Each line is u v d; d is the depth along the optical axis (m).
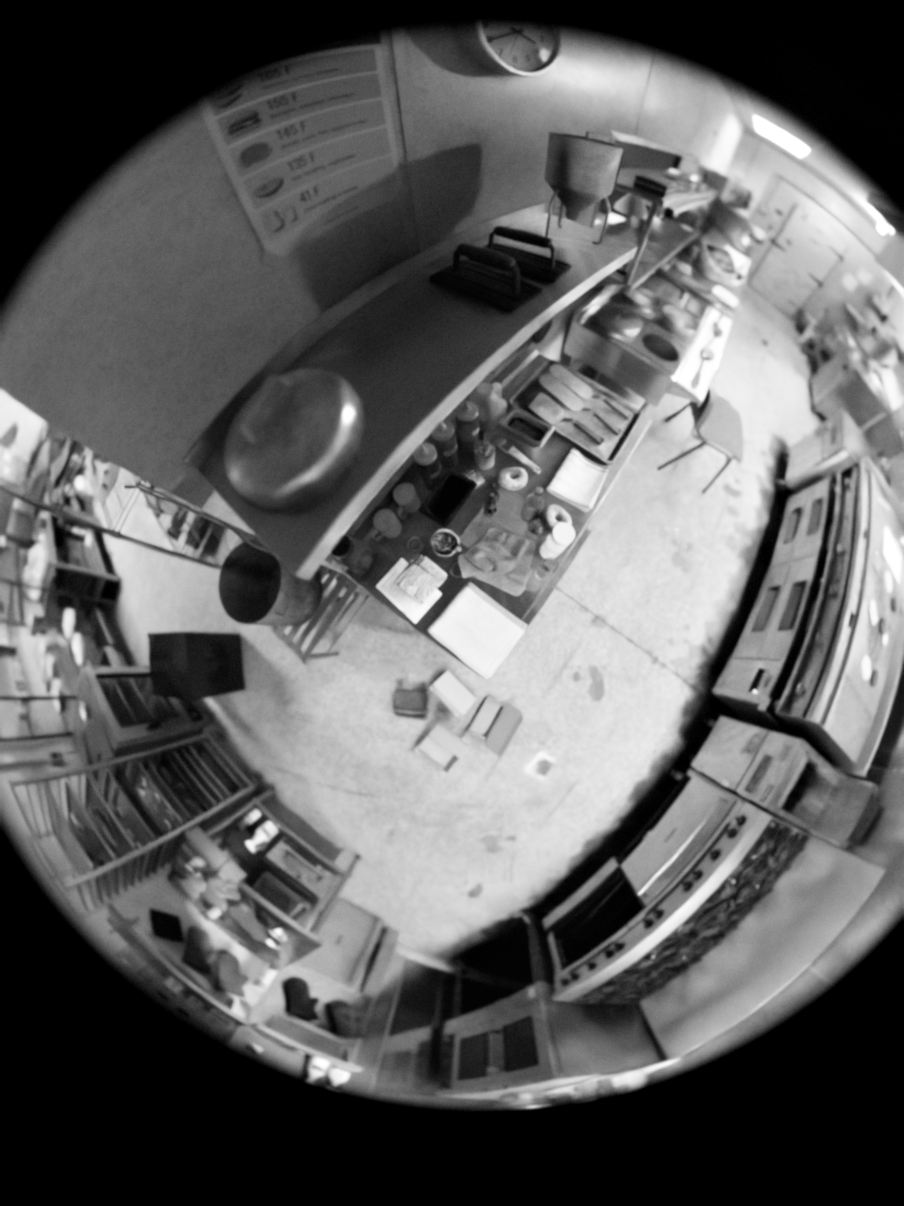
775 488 2.081
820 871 0.490
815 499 1.534
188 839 0.763
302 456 0.333
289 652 1.841
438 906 1.467
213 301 0.241
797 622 1.247
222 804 1.162
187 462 0.370
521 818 1.640
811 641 1.110
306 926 1.077
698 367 1.280
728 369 2.363
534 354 1.196
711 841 0.938
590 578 1.941
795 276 2.059
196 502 0.431
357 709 1.779
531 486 1.079
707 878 0.767
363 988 0.728
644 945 0.675
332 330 0.451
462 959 1.296
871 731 0.747
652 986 0.583
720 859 0.800
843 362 1.633
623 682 1.813
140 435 0.267
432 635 0.964
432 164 0.276
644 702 1.785
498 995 0.998
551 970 0.851
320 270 0.341
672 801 1.481
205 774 1.312
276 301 0.326
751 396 2.301
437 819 1.637
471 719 1.776
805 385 2.427
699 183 0.633
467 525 1.051
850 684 0.838
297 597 1.261
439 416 0.434
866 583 0.935
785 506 2.063
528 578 1.014
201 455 0.389
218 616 1.879
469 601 0.984
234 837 1.299
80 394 0.143
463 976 1.156
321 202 0.233
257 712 1.753
